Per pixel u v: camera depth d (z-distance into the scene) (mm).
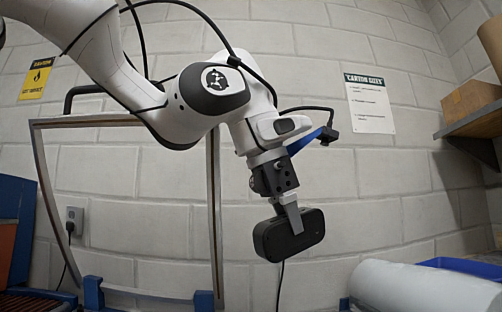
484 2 866
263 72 985
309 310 741
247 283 758
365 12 1168
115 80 351
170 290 728
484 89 704
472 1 924
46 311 476
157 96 406
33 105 867
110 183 812
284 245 367
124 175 825
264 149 374
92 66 303
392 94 1016
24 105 863
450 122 864
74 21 233
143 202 806
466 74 1036
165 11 1055
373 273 533
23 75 908
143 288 718
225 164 867
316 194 862
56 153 819
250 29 1048
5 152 791
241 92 344
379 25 1149
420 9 1277
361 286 546
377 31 1130
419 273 391
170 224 794
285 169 377
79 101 891
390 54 1090
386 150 933
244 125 377
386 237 833
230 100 334
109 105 896
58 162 810
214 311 667
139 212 794
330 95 981
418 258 813
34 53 950
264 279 766
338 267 792
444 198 896
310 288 765
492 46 650
